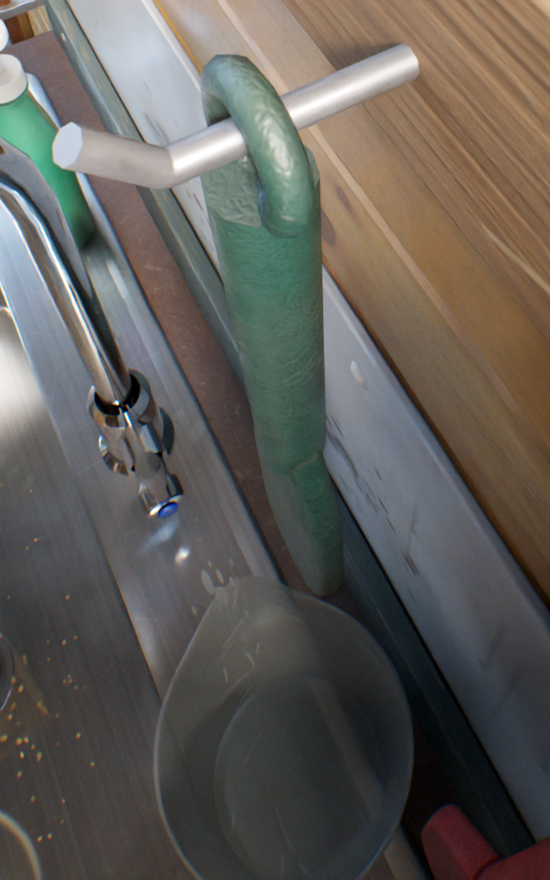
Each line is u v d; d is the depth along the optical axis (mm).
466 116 181
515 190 175
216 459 665
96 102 846
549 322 184
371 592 543
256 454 671
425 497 396
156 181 172
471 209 196
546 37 145
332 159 342
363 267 358
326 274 403
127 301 749
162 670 580
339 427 504
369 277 356
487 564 352
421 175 213
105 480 657
